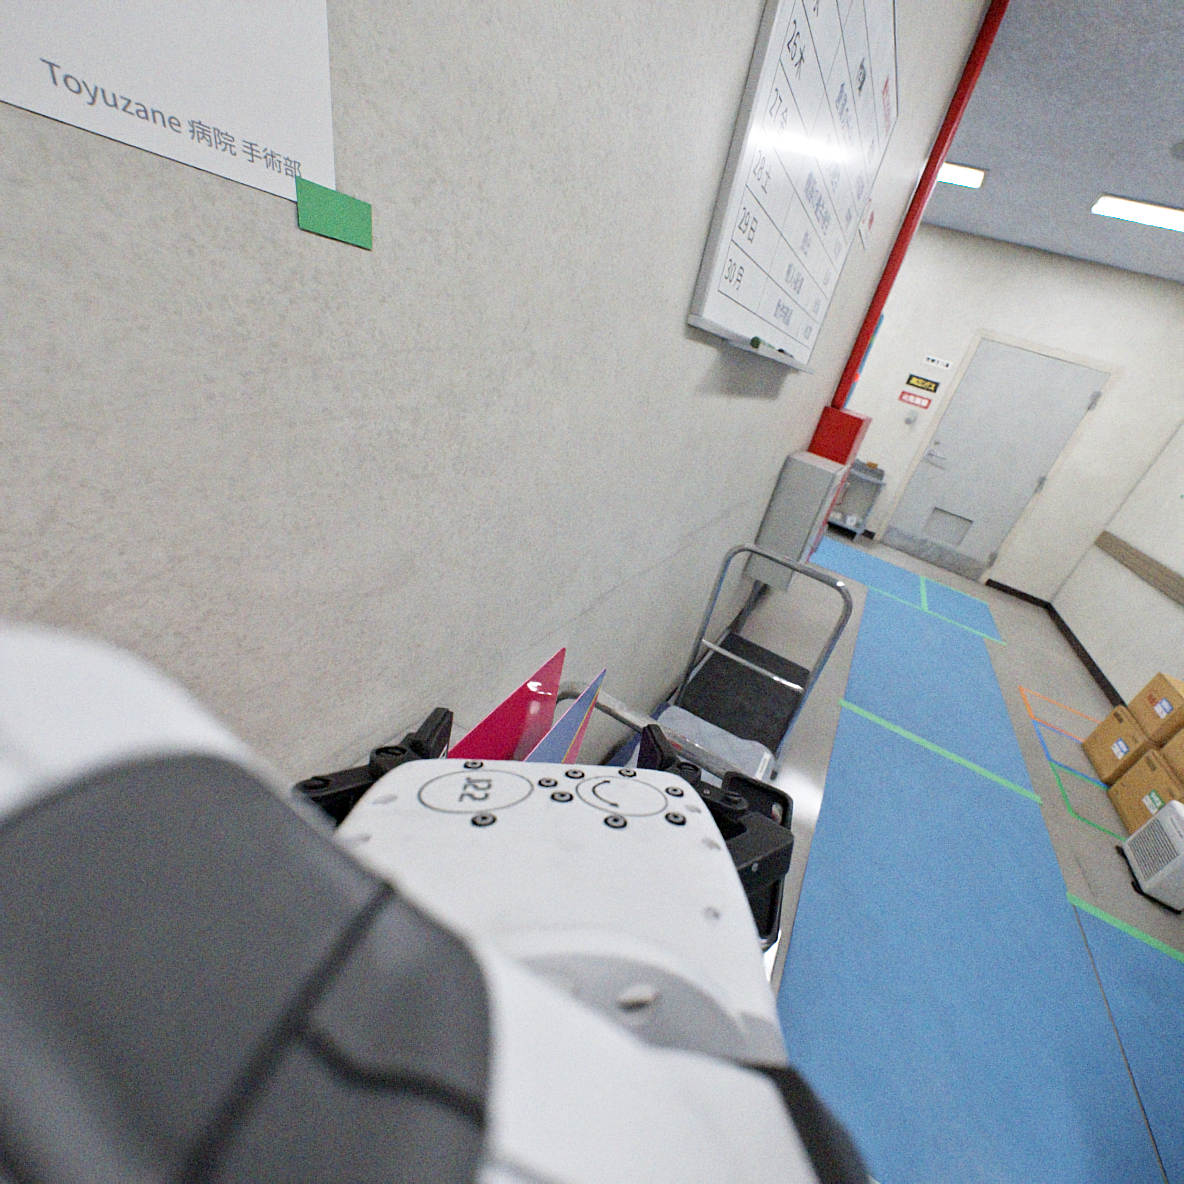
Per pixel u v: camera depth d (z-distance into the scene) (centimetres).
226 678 34.9
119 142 21.1
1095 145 248.1
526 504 57.4
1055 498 446.5
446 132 32.6
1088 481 432.8
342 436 34.9
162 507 27.6
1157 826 185.4
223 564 31.6
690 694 178.7
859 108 96.7
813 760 192.0
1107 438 417.8
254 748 39.2
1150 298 379.3
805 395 176.4
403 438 39.3
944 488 478.8
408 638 49.4
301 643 39.0
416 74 29.7
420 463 41.8
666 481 93.0
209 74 22.5
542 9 34.8
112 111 20.6
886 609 355.1
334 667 42.8
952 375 446.1
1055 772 233.7
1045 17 185.2
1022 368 423.9
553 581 70.7
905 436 477.6
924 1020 120.7
